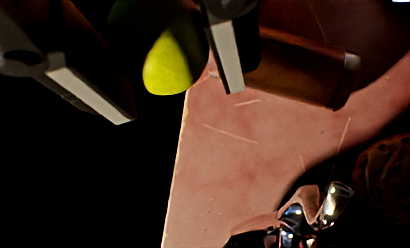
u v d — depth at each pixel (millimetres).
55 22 79
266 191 408
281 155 399
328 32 374
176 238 429
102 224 1260
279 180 404
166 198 1219
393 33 368
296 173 401
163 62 94
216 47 84
